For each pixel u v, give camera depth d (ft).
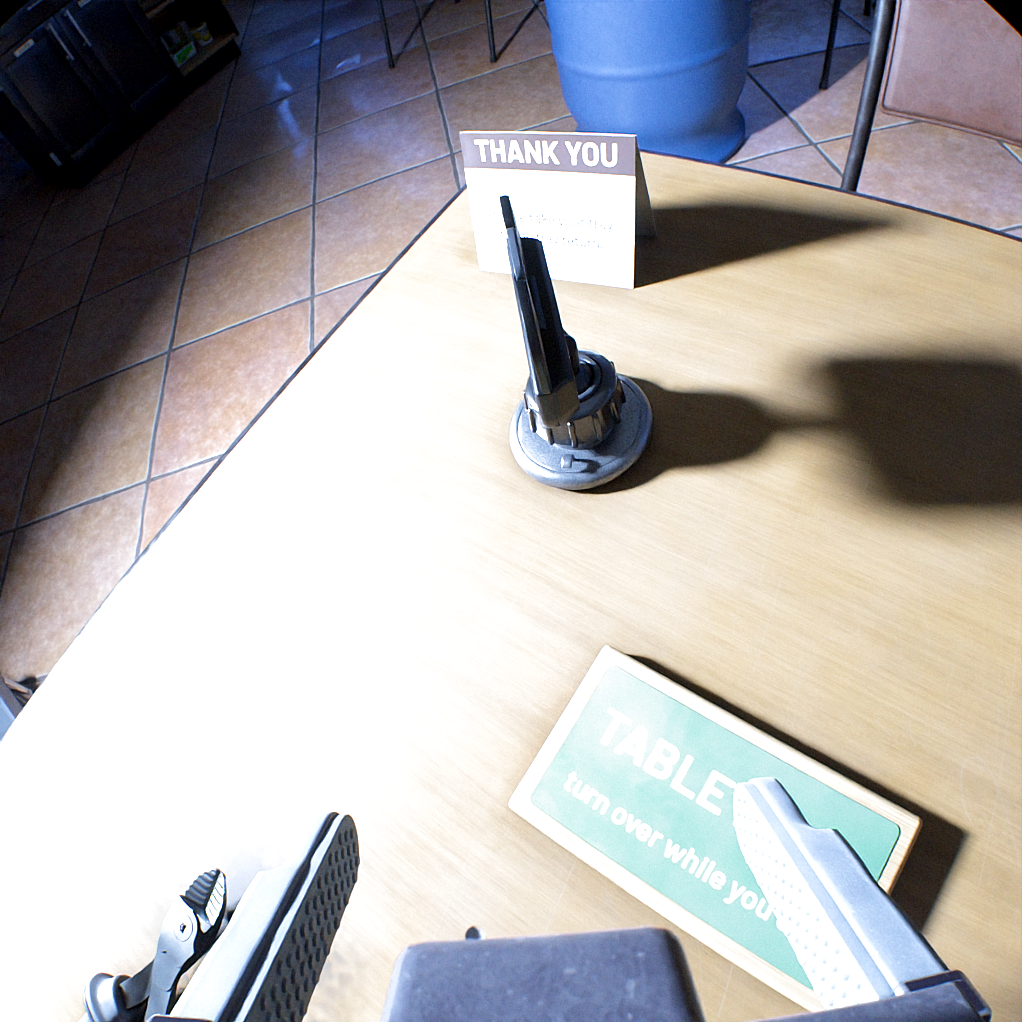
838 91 4.935
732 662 0.830
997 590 0.780
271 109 7.373
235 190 6.554
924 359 0.961
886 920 0.321
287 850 0.859
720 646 0.844
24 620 4.428
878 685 0.770
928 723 0.734
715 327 1.091
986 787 0.684
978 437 0.881
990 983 0.587
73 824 0.956
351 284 5.208
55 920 0.886
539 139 1.048
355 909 0.801
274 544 1.112
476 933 0.222
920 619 0.792
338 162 6.243
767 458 0.952
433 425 1.147
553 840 0.785
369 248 5.373
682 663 0.846
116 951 0.843
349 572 1.046
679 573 0.905
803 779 0.713
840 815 0.685
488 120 5.914
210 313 5.549
